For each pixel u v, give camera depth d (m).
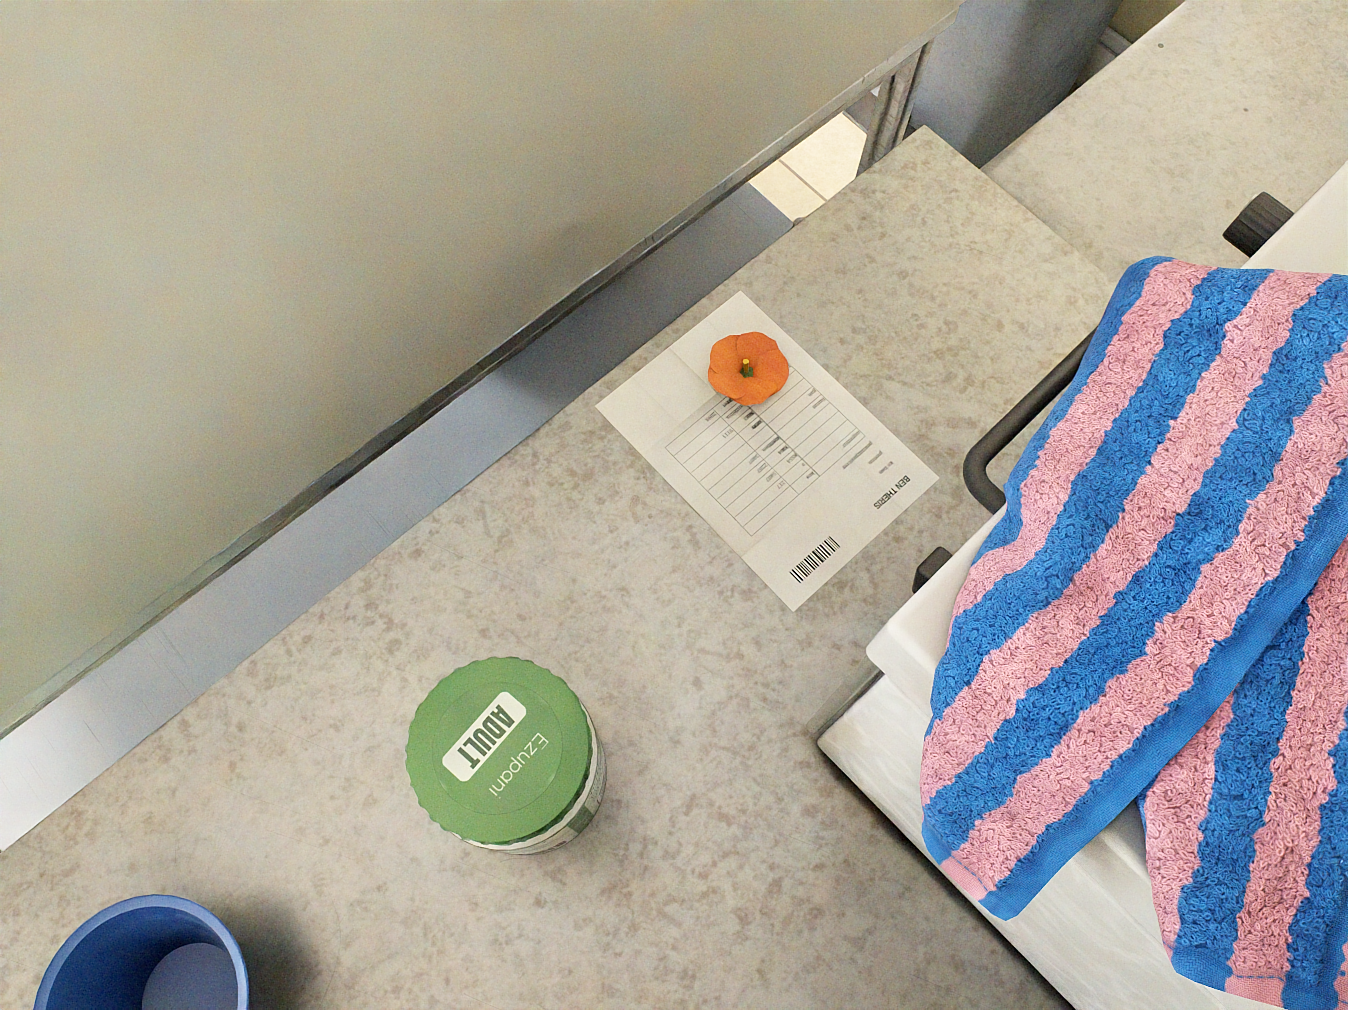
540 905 0.551
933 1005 0.536
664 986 0.538
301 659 0.596
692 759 0.579
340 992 0.535
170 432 0.654
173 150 0.500
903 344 0.671
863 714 0.449
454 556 0.618
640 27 0.682
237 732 0.581
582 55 0.662
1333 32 0.845
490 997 0.536
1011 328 0.676
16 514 0.611
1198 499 0.324
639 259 0.962
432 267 0.718
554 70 0.654
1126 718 0.319
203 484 0.719
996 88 1.596
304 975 0.538
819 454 0.643
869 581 0.616
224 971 0.536
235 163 0.532
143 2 0.435
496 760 0.456
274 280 0.617
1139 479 0.329
